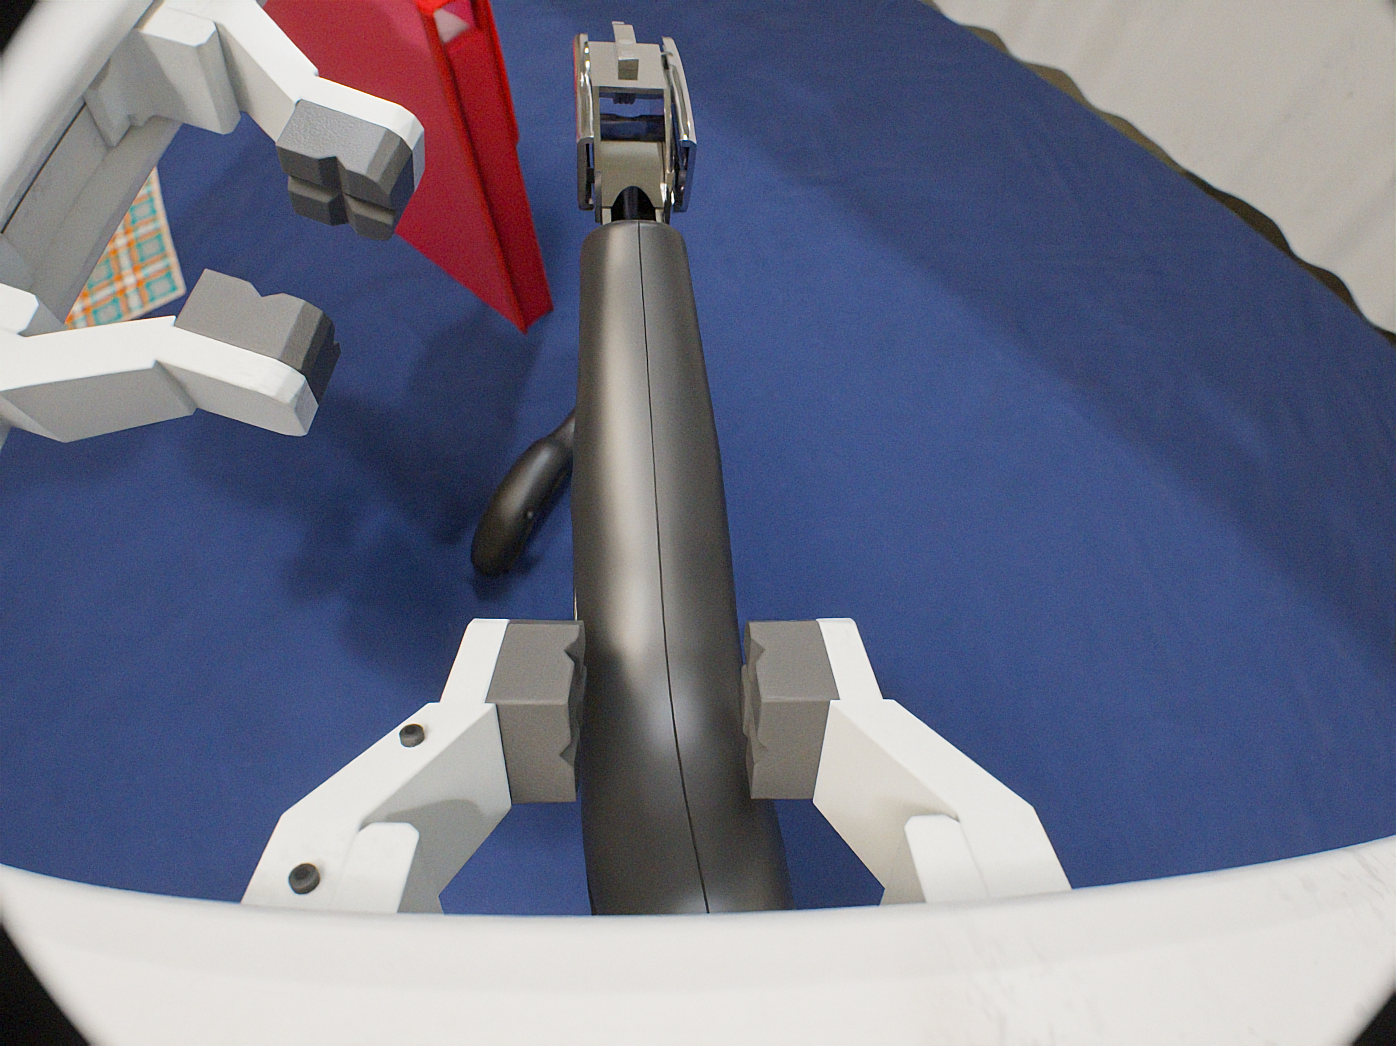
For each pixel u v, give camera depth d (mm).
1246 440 518
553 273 532
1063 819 410
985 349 531
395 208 112
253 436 468
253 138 569
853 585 457
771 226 562
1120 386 527
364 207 112
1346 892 52
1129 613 461
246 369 91
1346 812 418
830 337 526
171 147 563
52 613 414
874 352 524
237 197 544
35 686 396
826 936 51
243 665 413
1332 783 425
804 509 474
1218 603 467
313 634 423
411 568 443
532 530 457
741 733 104
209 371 89
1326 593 475
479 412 485
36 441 456
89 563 428
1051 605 460
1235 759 428
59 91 84
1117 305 556
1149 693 442
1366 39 450
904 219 574
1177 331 551
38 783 375
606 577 109
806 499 477
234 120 116
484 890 378
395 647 424
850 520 473
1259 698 444
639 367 113
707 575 111
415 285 521
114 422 96
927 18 678
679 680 105
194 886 365
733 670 110
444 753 74
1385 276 549
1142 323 552
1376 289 561
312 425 474
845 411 504
